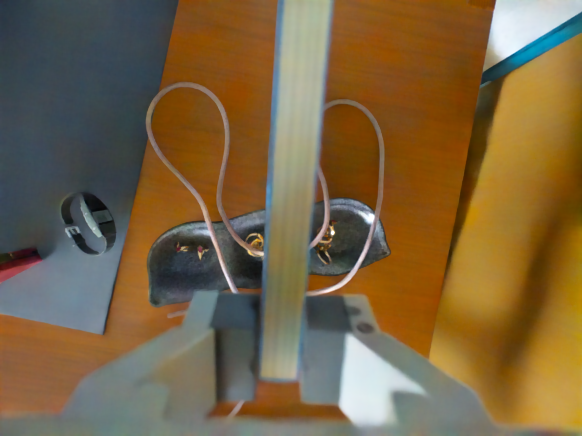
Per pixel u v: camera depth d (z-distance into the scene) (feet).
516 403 1.827
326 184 1.534
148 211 1.598
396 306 1.676
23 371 1.600
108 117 1.567
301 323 0.297
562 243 1.855
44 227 1.573
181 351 0.237
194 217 1.610
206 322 0.269
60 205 1.515
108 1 1.546
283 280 0.288
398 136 1.642
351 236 1.629
